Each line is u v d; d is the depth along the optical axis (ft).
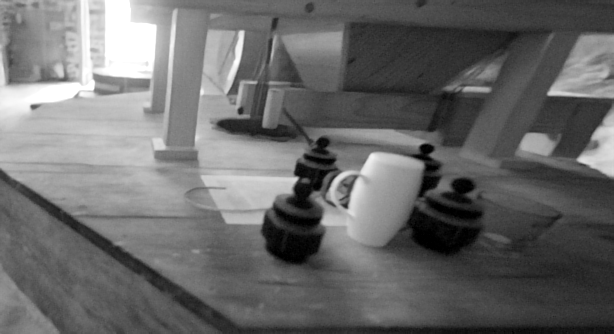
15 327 2.548
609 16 2.477
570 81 5.357
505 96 2.819
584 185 2.548
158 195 1.992
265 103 3.913
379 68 3.173
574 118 3.468
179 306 1.393
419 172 1.387
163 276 1.293
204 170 2.448
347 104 3.343
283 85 3.881
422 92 3.425
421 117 3.446
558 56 2.587
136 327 1.687
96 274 1.843
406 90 3.400
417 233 1.594
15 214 2.513
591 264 1.514
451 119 3.422
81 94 14.309
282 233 1.345
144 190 2.051
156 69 4.346
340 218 1.821
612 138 4.893
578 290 1.331
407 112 3.414
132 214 1.749
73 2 23.937
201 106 5.268
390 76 3.252
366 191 1.502
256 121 3.980
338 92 3.288
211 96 6.497
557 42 2.541
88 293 1.978
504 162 2.829
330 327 1.091
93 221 1.662
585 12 2.457
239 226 1.687
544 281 1.376
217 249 1.481
